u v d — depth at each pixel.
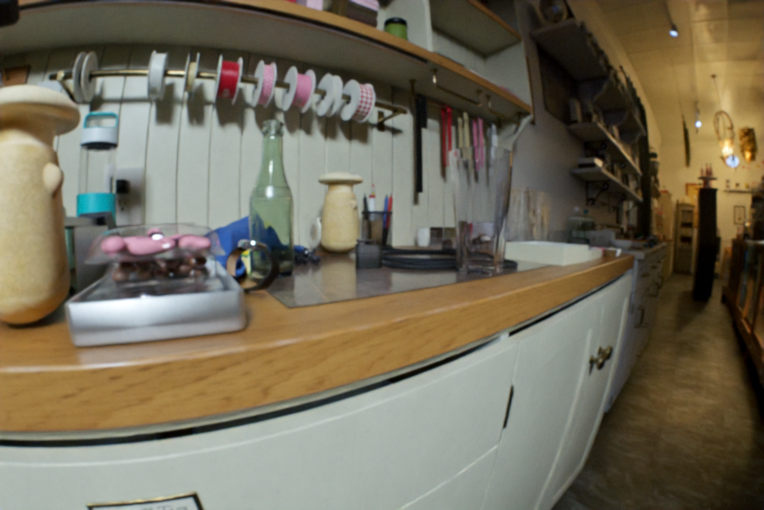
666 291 3.795
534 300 0.318
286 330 0.181
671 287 4.059
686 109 3.583
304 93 0.595
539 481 0.504
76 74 0.332
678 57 2.305
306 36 0.565
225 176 0.626
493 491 0.350
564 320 0.385
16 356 0.090
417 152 0.843
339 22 0.524
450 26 0.901
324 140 0.746
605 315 0.541
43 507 0.075
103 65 0.426
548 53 1.453
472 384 0.267
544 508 0.596
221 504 0.145
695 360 1.491
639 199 2.380
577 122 1.551
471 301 0.253
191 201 0.591
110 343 0.131
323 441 0.184
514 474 0.401
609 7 2.043
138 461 0.118
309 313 0.219
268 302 0.247
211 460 0.142
